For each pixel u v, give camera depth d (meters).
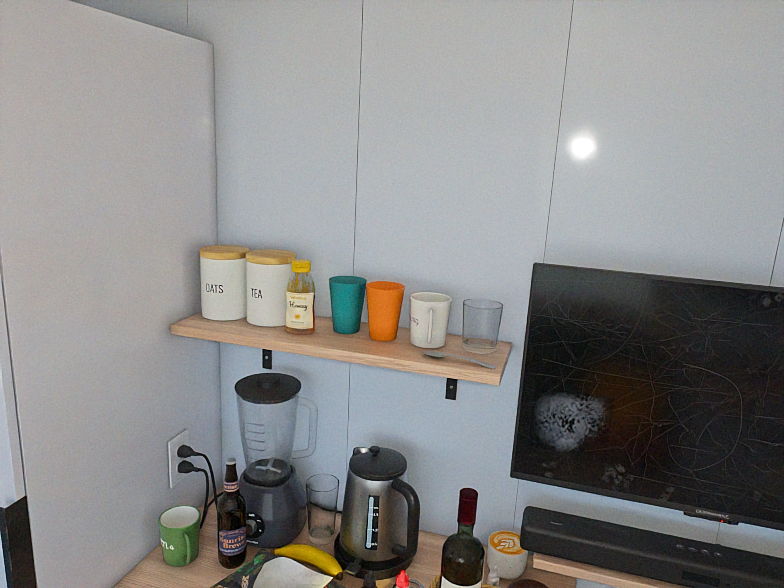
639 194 1.124
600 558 1.135
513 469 1.155
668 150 1.094
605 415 1.080
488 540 1.287
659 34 1.058
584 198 1.153
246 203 1.363
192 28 1.307
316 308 1.371
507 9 1.119
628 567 1.123
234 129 1.332
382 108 1.227
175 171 1.227
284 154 1.311
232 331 1.227
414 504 1.180
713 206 1.093
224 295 1.279
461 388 1.312
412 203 1.253
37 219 0.922
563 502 1.303
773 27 1.008
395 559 1.263
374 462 1.254
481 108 1.171
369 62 1.214
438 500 1.390
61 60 0.930
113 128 1.050
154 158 1.161
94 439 1.095
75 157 0.978
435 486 1.384
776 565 1.092
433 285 1.279
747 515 1.047
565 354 1.077
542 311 1.071
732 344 0.993
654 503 1.091
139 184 1.130
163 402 1.279
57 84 0.928
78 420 1.052
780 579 1.056
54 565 1.038
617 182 1.130
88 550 1.114
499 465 1.327
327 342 1.191
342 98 1.246
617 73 1.090
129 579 1.212
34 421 0.961
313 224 1.327
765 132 1.044
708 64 1.046
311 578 1.212
